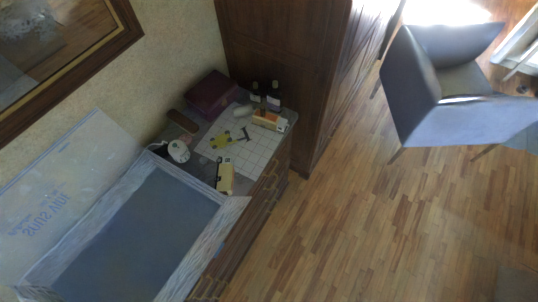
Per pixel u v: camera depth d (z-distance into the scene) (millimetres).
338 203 1874
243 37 1122
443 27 1697
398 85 1748
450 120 1485
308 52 1001
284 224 1805
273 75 1213
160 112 1100
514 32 2290
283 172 1545
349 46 1028
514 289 1402
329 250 1720
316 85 1117
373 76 2472
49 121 732
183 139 1073
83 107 799
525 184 1931
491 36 1736
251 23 1037
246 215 1227
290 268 1669
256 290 1611
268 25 1001
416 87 1543
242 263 1686
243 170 1036
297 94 1229
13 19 560
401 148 1795
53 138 762
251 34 1084
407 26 1705
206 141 1104
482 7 2974
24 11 569
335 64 979
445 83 1755
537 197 1882
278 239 1757
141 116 1019
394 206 1860
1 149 662
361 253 1709
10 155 685
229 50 1239
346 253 1710
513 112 1442
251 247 1734
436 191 1911
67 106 756
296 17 909
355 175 1979
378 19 1408
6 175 698
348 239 1753
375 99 2336
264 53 1128
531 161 2022
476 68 1863
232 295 1599
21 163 717
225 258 1242
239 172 1032
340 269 1664
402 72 1693
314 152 1572
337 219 1818
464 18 2881
